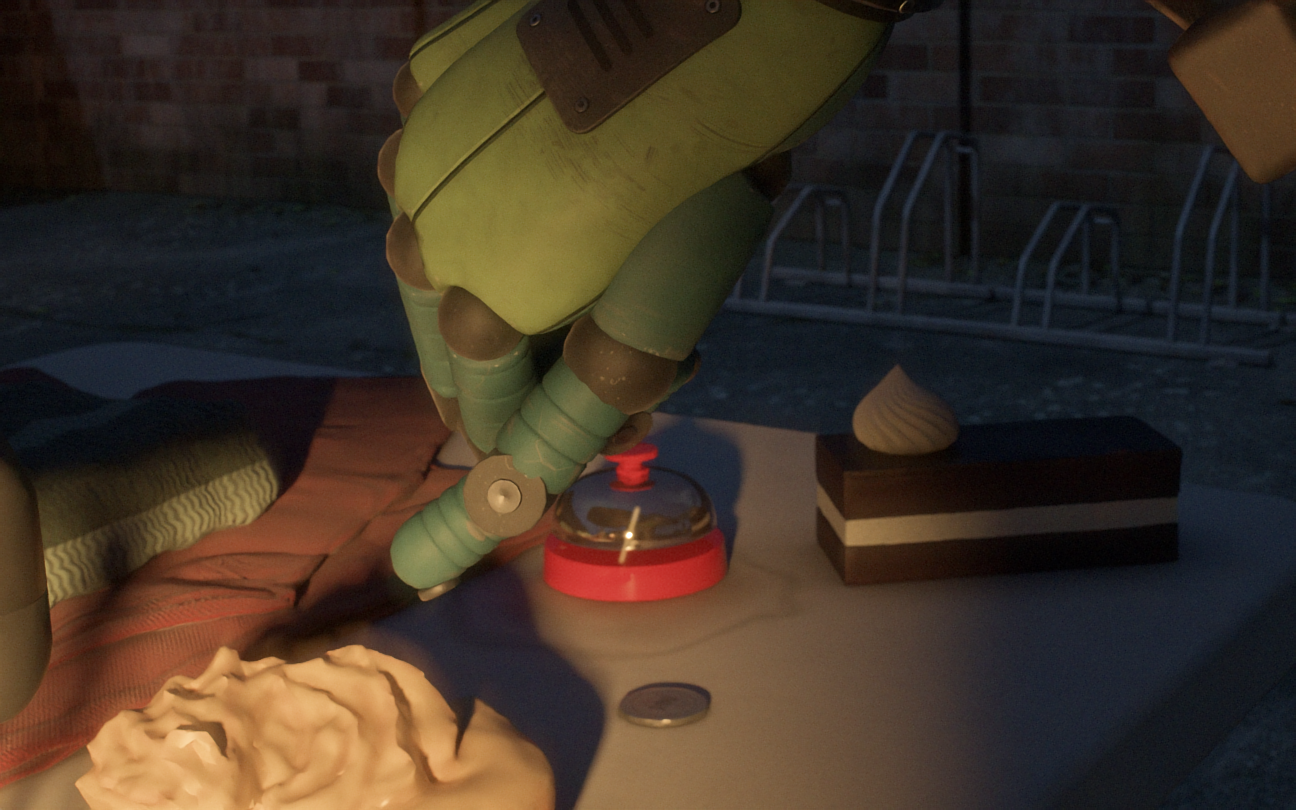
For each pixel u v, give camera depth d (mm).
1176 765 615
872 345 4480
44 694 603
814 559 727
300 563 711
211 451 744
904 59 5506
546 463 400
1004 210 5477
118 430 742
